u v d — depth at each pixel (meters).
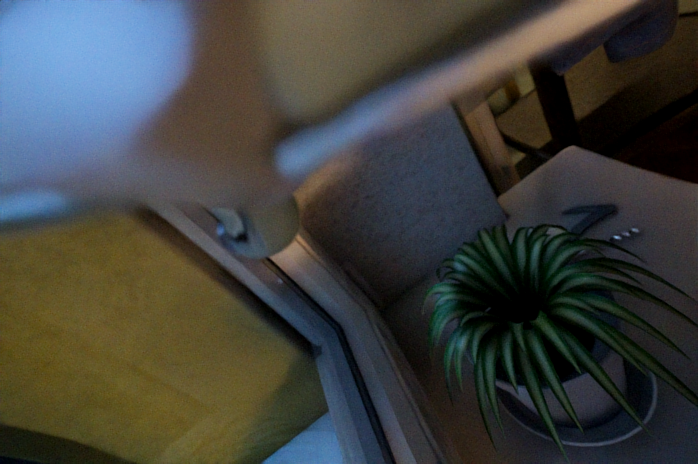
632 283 0.428
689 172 1.422
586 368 0.271
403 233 0.541
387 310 0.584
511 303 0.351
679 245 0.431
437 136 0.487
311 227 0.497
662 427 0.350
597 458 0.355
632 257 0.445
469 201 0.547
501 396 0.403
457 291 0.332
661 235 0.446
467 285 0.342
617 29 0.507
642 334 0.394
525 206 0.570
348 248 0.528
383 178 0.493
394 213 0.522
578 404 0.327
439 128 0.482
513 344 0.301
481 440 0.406
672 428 0.348
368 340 0.409
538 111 1.733
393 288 0.584
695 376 0.361
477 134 1.229
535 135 1.642
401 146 0.479
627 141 1.411
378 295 0.525
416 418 0.334
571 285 0.290
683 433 0.344
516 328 0.287
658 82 1.483
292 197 0.067
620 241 0.463
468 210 0.554
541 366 0.268
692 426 0.345
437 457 0.309
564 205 0.535
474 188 0.539
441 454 0.311
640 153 1.565
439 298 0.335
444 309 0.337
